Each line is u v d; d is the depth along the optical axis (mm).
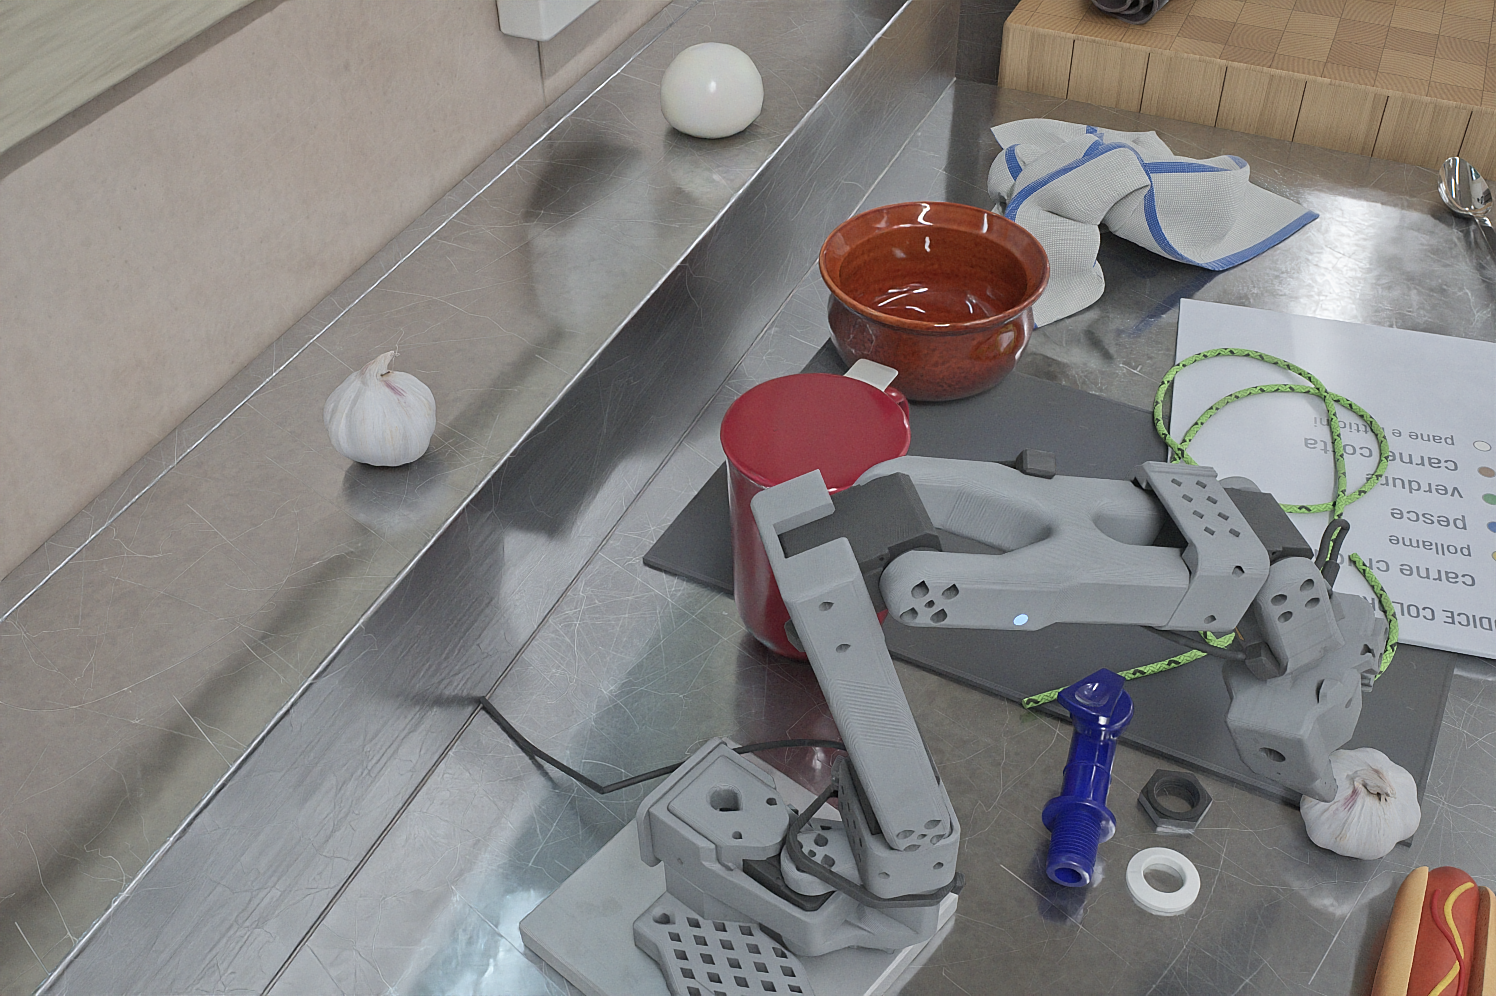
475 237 841
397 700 659
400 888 658
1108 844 670
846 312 880
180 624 616
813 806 570
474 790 698
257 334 761
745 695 740
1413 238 1052
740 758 603
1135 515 490
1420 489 837
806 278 1021
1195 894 645
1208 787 693
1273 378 919
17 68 565
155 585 633
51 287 626
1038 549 453
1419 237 1053
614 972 608
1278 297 997
